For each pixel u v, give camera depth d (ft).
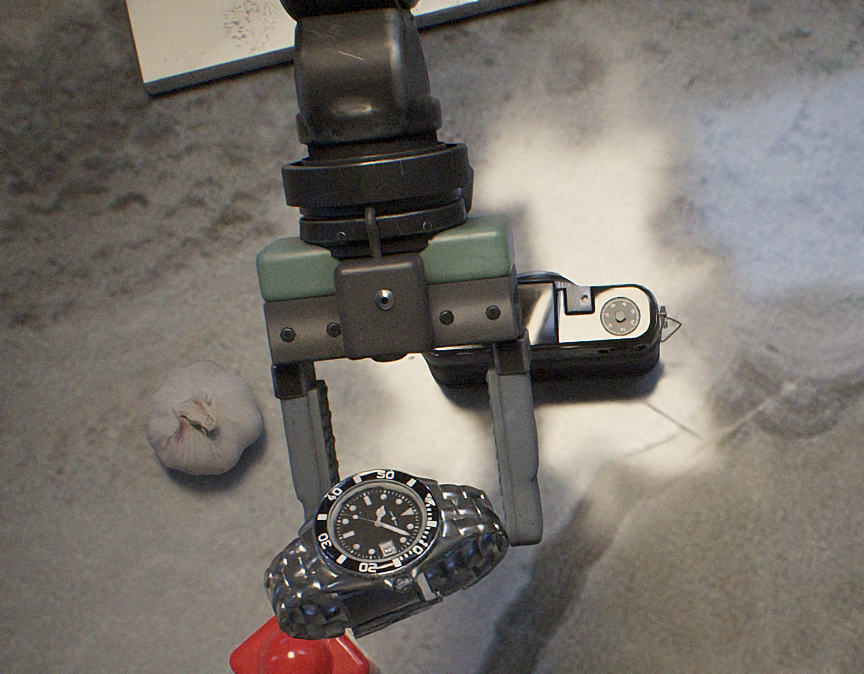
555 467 2.893
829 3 2.991
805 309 2.924
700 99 2.971
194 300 2.933
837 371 2.911
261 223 2.949
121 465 2.899
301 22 1.881
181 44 2.941
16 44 2.992
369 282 1.873
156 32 2.944
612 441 2.898
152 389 2.914
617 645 2.856
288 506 2.888
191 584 2.873
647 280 2.932
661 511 2.883
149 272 2.940
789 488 2.886
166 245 2.945
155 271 2.940
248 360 2.920
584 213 2.947
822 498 2.884
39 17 2.998
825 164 2.955
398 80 1.863
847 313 2.923
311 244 1.931
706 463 2.893
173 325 2.928
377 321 1.884
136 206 2.954
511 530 2.034
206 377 2.790
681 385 2.909
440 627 2.861
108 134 2.971
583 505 2.885
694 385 2.909
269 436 2.903
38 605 2.870
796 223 2.943
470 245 1.921
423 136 1.914
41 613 2.869
